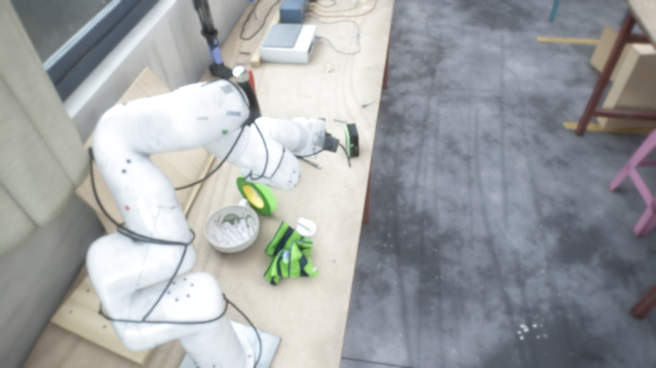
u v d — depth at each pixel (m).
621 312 1.779
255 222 1.150
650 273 1.891
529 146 2.483
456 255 2.020
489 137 2.554
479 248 2.038
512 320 1.789
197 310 0.690
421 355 1.716
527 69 3.005
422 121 2.688
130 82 1.295
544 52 3.141
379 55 1.740
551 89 2.836
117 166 0.614
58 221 1.059
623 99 2.389
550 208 2.172
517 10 3.597
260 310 1.018
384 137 2.607
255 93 1.305
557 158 2.405
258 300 1.036
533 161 2.401
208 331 0.723
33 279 0.995
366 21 1.940
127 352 0.948
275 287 1.057
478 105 2.763
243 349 0.910
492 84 2.908
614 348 1.681
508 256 1.999
